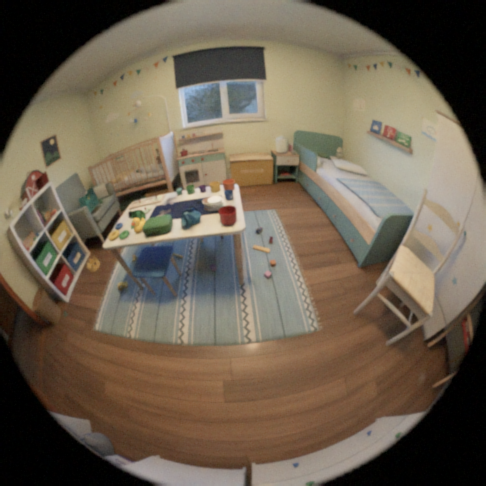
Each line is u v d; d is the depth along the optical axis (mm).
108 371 657
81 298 1088
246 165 2115
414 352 498
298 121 1963
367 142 1540
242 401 620
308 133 2057
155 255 1055
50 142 700
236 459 288
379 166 1480
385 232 920
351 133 1807
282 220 1716
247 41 944
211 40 886
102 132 1626
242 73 1396
